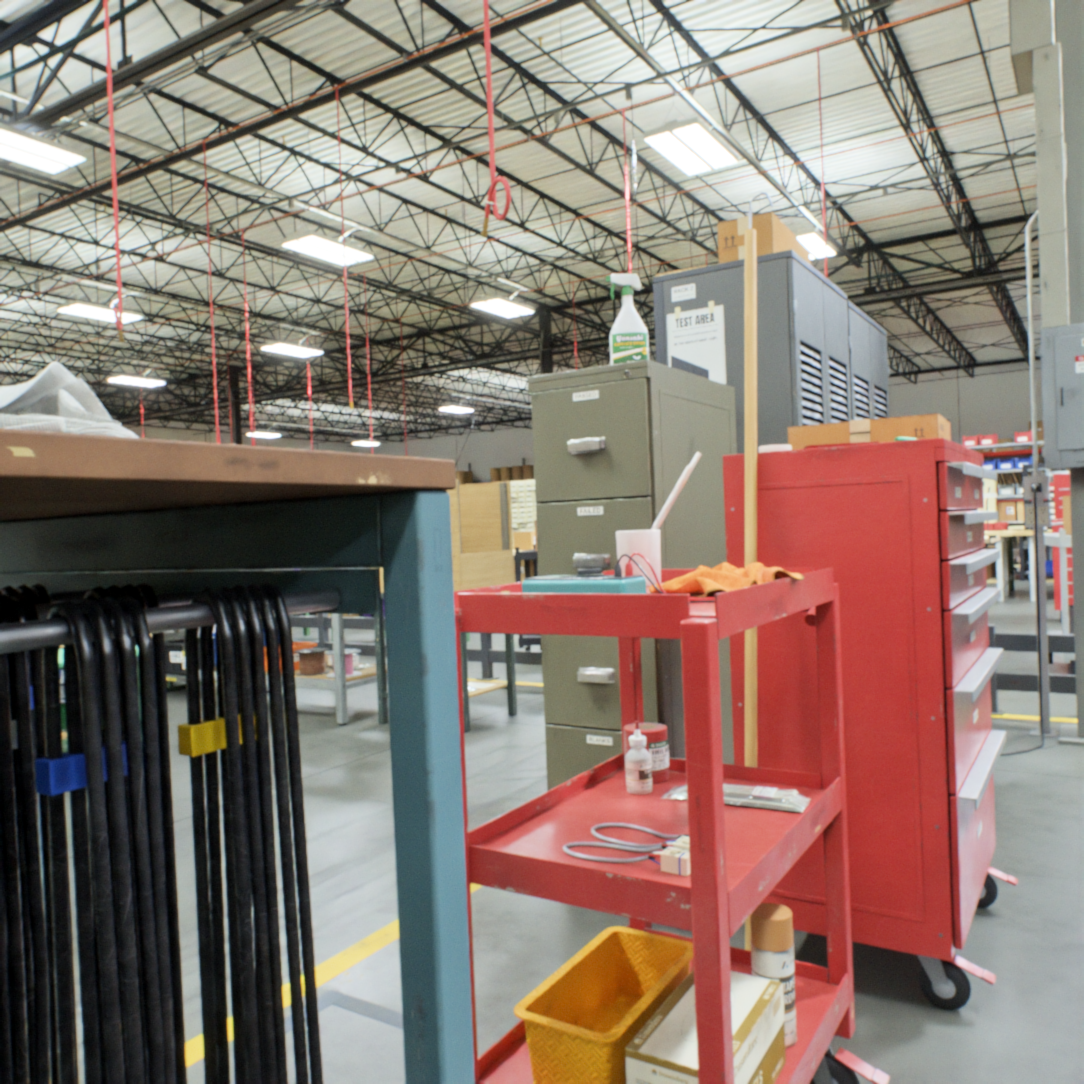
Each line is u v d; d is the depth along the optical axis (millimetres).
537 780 3704
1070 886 2456
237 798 516
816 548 1930
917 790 1837
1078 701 3949
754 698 1935
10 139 8546
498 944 2251
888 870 1874
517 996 1997
